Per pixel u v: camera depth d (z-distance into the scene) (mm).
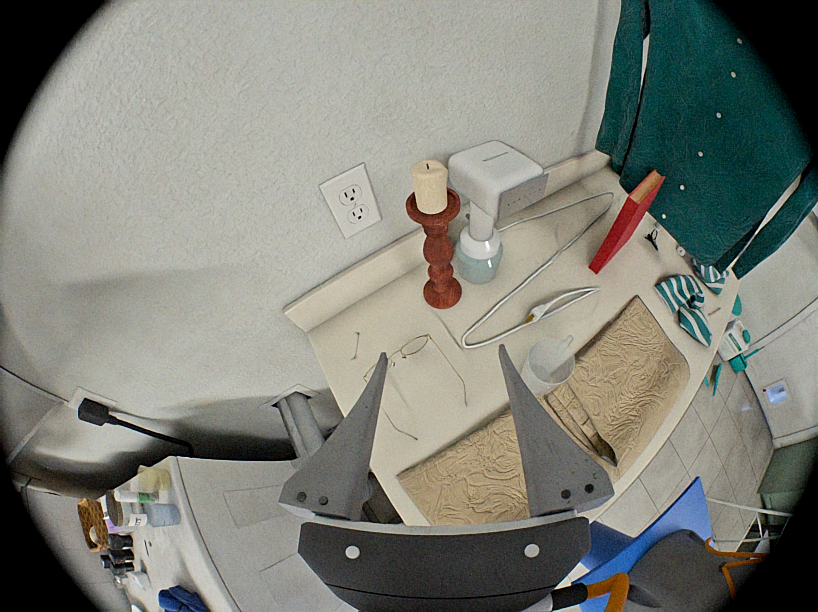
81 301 183
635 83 269
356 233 427
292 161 280
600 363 400
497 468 359
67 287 154
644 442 303
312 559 71
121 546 195
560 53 288
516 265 533
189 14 76
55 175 74
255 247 342
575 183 633
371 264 486
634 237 522
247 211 294
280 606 298
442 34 220
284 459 1243
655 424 310
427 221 316
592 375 395
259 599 276
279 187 297
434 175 274
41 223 82
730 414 811
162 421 470
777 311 531
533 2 192
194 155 199
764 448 527
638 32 173
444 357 469
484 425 402
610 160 641
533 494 94
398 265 530
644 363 382
